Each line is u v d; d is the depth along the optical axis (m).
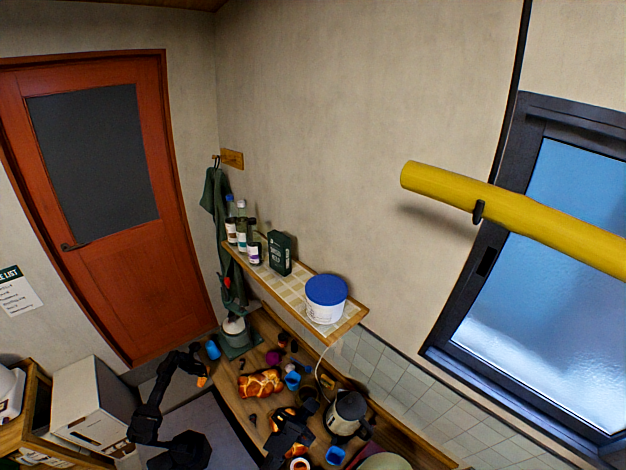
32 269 0.664
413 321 0.592
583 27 0.157
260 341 1.167
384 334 0.695
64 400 0.711
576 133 0.237
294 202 0.820
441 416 0.594
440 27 0.302
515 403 0.413
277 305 1.255
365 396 0.884
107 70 0.665
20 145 0.530
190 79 0.901
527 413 0.384
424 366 0.604
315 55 0.529
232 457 0.736
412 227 0.513
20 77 0.444
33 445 0.489
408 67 0.381
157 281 1.271
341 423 0.692
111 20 0.547
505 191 0.132
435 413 0.611
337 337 0.609
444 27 0.297
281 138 0.756
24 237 0.610
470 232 0.411
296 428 0.488
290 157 0.754
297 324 1.148
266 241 1.021
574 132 0.239
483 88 0.300
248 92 0.810
